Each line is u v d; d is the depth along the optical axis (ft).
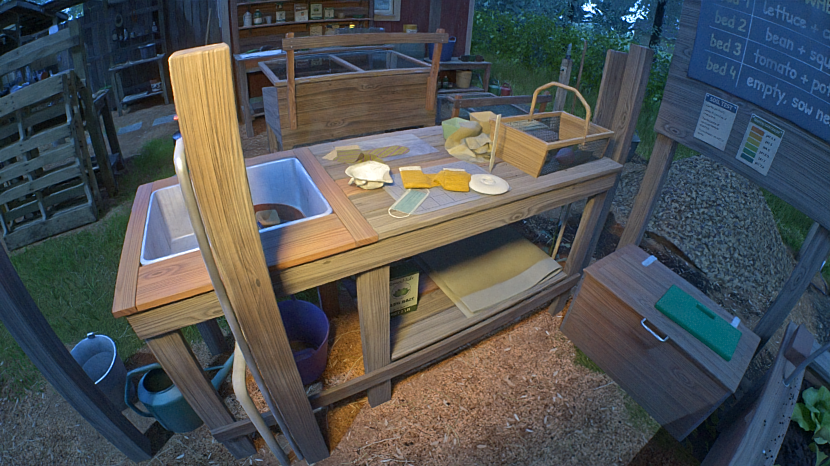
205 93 1.431
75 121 6.370
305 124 7.497
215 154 1.605
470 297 4.847
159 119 14.414
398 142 4.489
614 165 4.484
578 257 5.344
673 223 8.040
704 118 4.068
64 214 6.649
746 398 3.519
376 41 6.892
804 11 2.262
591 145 4.213
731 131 3.773
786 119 3.011
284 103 6.998
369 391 4.216
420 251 3.260
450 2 15.663
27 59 4.963
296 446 3.522
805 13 2.262
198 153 1.552
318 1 12.725
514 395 4.708
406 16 15.022
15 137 5.945
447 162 4.078
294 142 7.574
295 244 2.675
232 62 12.260
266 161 3.886
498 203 3.456
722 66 3.577
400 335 4.357
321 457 3.727
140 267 2.284
